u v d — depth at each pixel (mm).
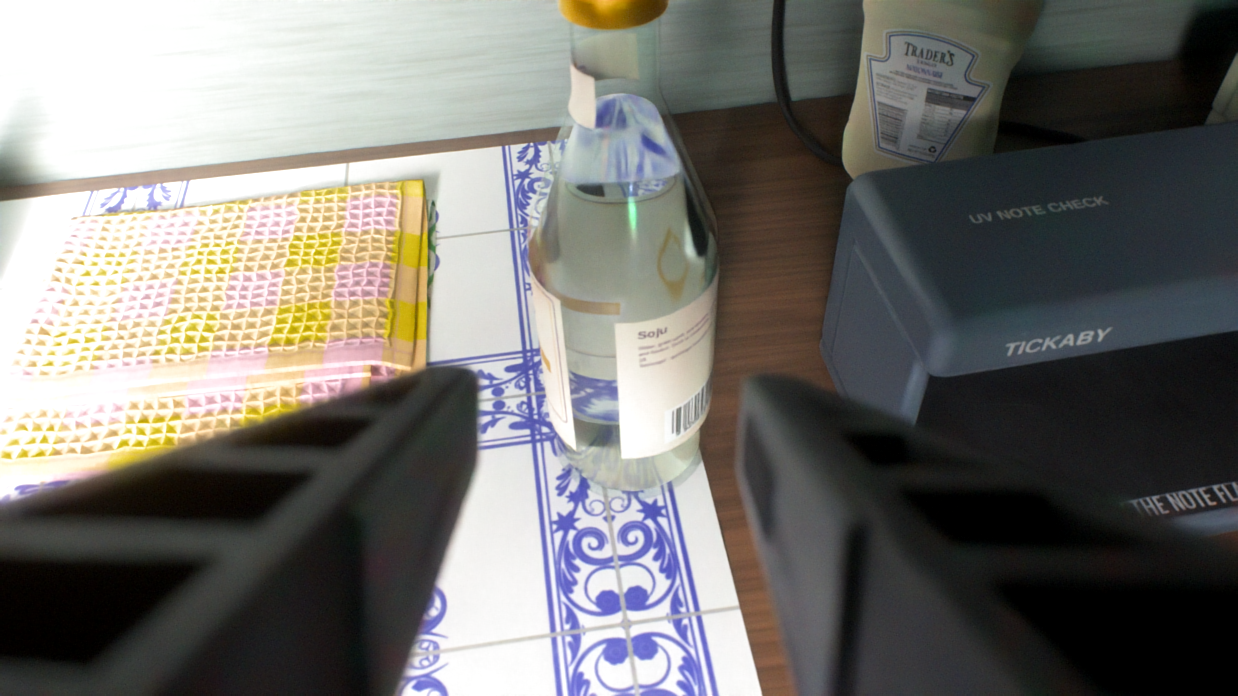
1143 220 334
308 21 509
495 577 363
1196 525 353
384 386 87
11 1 480
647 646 342
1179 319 317
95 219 494
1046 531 60
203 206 503
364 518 55
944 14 392
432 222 509
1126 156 359
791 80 578
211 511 61
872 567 53
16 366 422
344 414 76
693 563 364
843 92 589
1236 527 358
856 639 55
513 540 374
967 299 310
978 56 400
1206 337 415
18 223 522
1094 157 360
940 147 437
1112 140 367
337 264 468
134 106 530
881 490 59
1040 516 61
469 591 359
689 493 386
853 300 376
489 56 539
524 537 375
